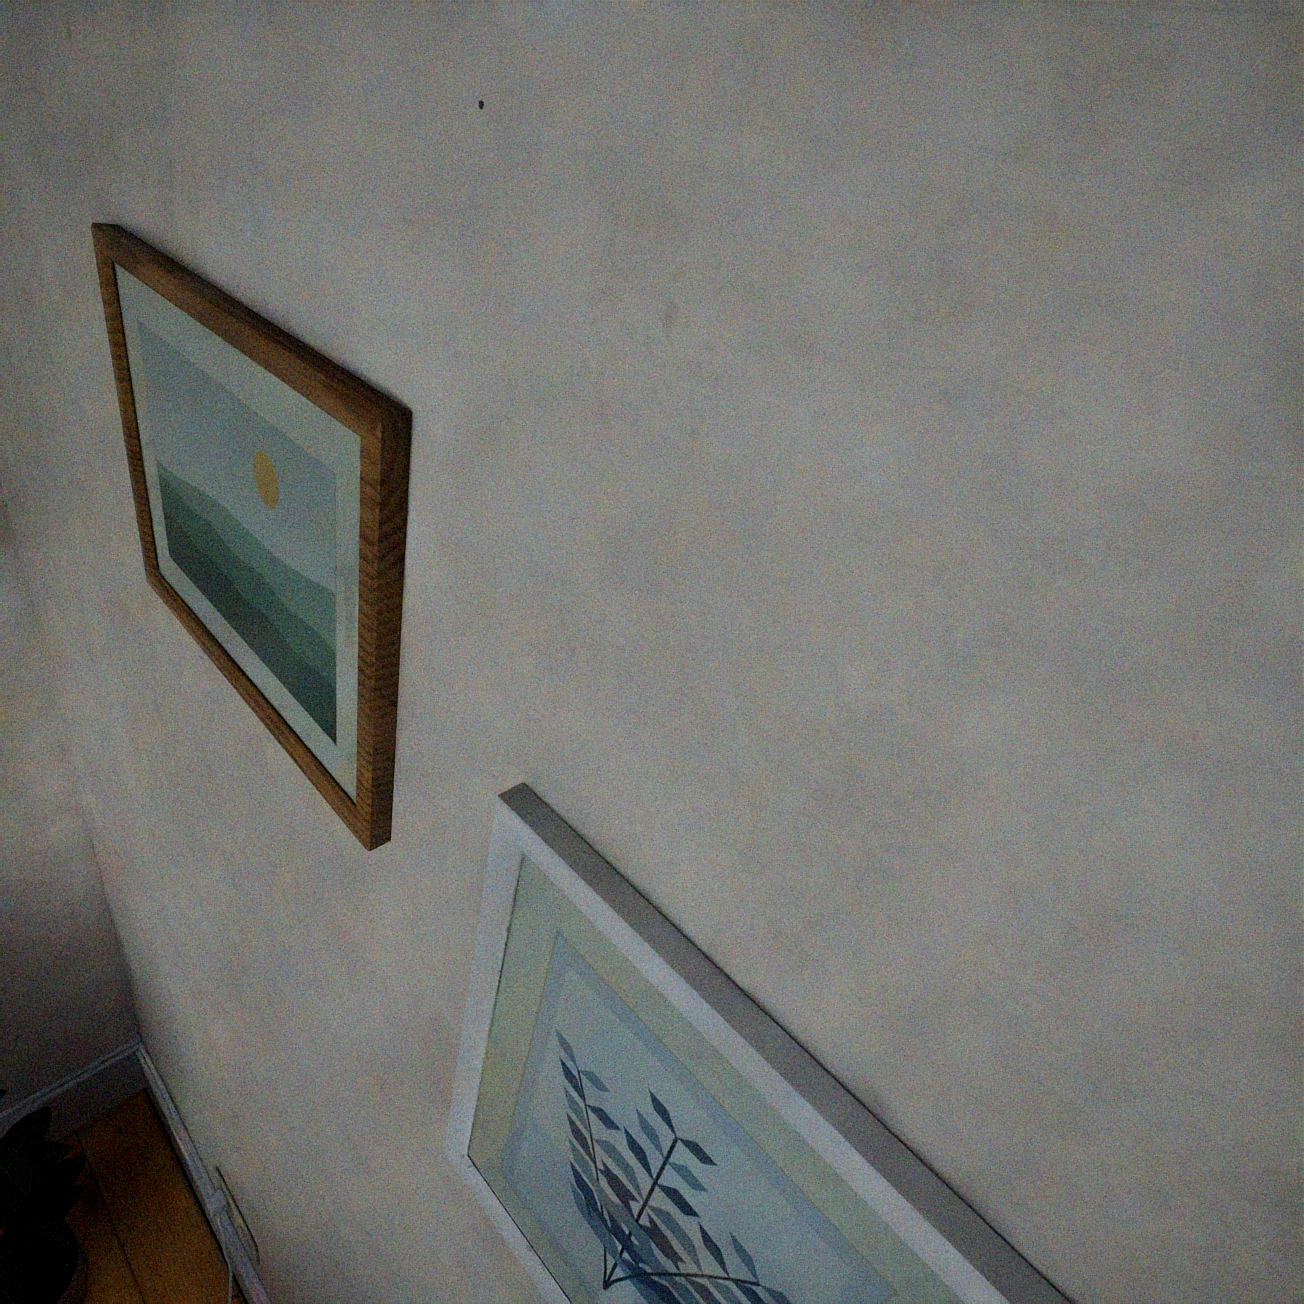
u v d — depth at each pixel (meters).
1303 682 0.144
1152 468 0.151
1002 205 0.157
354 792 0.455
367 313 0.326
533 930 0.351
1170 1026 0.178
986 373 0.167
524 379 0.270
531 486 0.283
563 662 0.299
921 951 0.220
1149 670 0.161
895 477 0.188
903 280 0.174
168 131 0.410
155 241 0.462
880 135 0.169
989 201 0.158
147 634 0.730
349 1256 0.863
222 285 0.415
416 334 0.307
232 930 0.823
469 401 0.295
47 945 1.482
